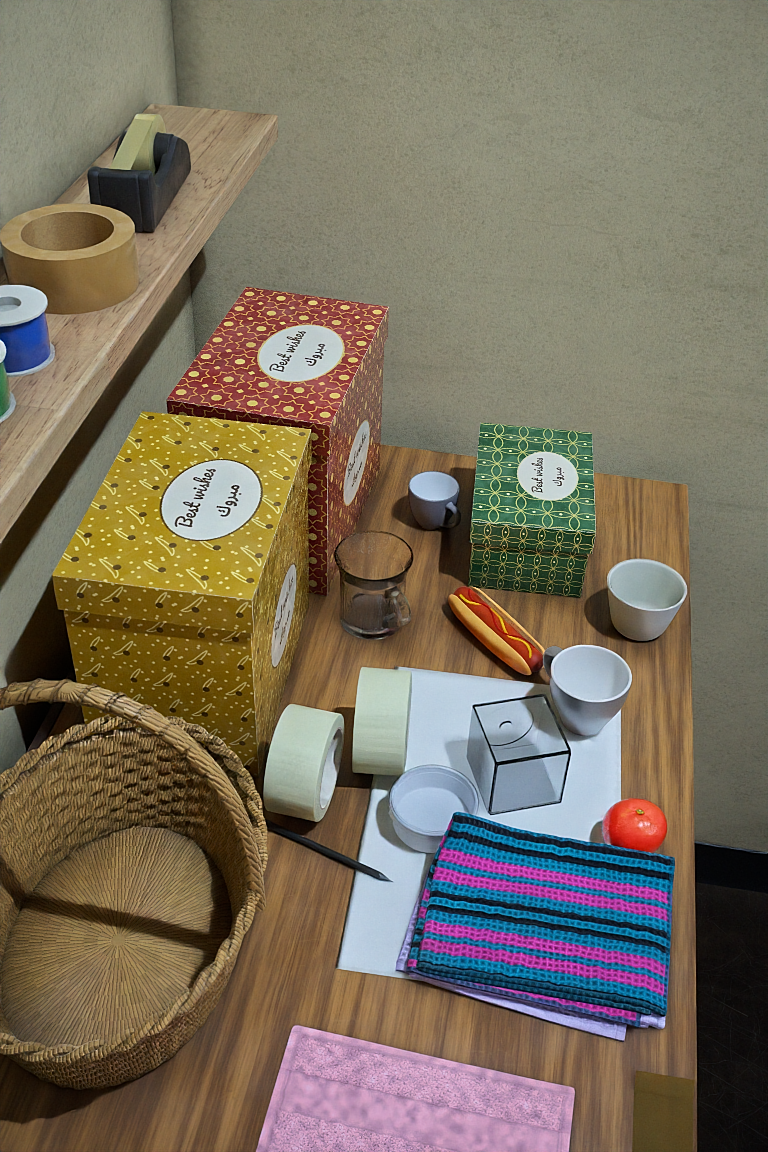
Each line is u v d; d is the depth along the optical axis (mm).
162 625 1091
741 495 1680
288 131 1461
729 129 1369
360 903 1102
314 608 1407
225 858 1105
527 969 1031
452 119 1417
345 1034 1004
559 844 1124
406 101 1413
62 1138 926
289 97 1434
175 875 1108
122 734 1107
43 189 1128
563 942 1053
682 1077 984
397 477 1610
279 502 1159
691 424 1623
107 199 1082
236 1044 993
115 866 1113
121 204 1083
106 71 1231
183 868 1115
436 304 1576
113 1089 958
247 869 952
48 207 1025
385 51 1380
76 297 973
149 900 1087
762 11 1283
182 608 1069
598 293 1526
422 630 1385
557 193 1453
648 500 1593
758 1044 1971
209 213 1148
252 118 1335
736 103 1349
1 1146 919
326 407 1290
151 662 1124
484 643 1351
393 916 1093
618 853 1114
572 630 1394
